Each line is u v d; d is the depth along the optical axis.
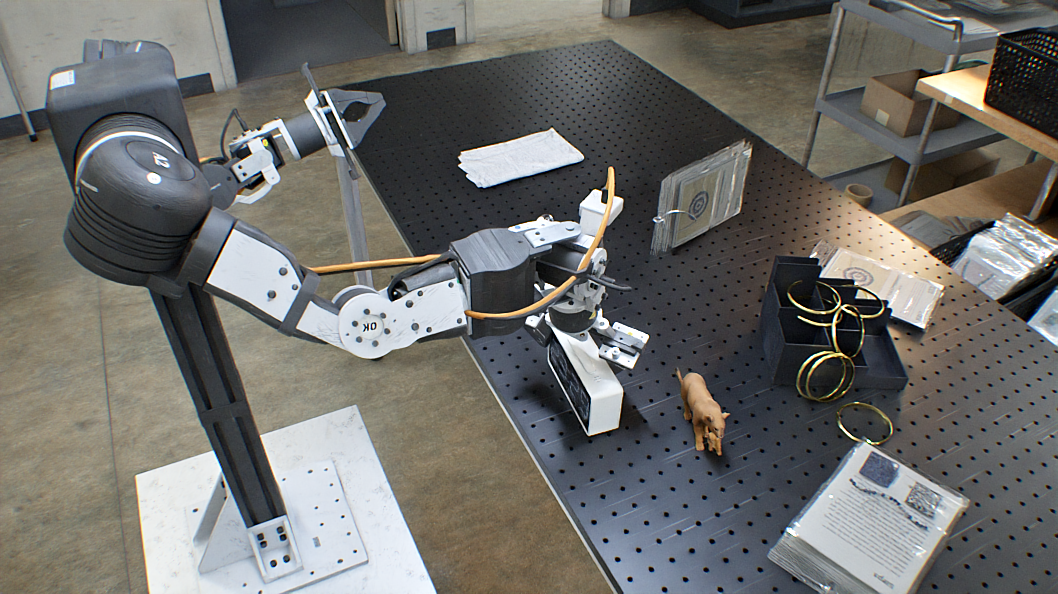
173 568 1.119
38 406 1.999
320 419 1.362
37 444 1.894
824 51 4.112
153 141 0.629
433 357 2.173
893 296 1.093
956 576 0.743
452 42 4.066
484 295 0.715
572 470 0.853
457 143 1.460
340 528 1.172
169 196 0.577
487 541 1.704
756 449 0.877
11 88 3.166
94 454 1.875
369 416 1.995
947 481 0.838
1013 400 0.937
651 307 1.078
